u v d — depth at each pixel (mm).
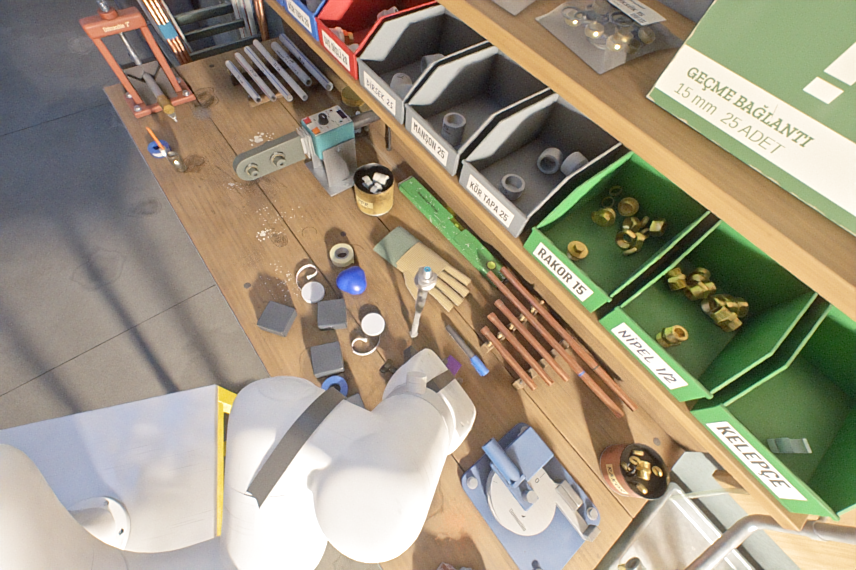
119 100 1028
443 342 777
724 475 645
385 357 750
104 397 1477
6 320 1585
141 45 2546
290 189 934
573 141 560
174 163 900
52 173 1970
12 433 629
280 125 1040
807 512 356
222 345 1619
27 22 2551
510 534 617
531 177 561
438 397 322
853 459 370
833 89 226
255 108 1063
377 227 903
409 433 239
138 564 220
